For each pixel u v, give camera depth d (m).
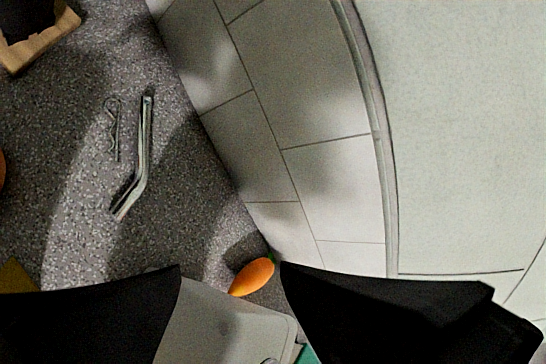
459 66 0.100
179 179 0.233
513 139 0.095
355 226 0.235
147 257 0.190
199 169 0.259
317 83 0.165
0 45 0.052
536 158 0.083
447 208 0.166
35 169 0.107
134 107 0.189
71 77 0.129
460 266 0.187
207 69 0.210
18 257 0.084
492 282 0.165
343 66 0.145
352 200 0.217
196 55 0.204
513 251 0.130
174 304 0.073
